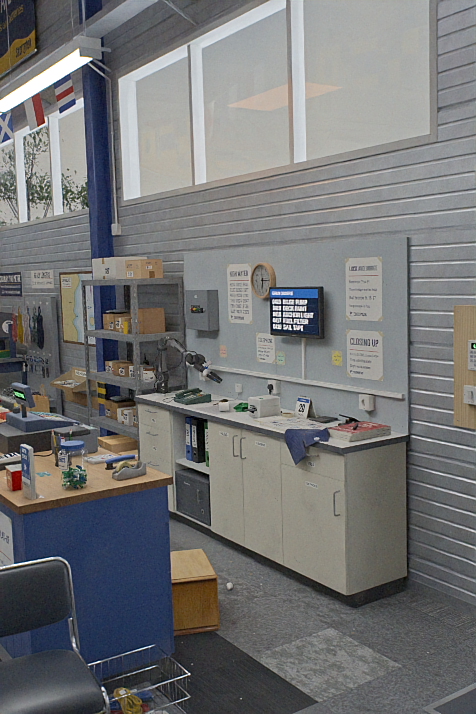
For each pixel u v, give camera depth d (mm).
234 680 3495
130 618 3425
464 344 3926
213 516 5223
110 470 3625
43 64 3547
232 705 3293
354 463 4110
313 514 4320
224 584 4583
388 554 4304
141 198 6701
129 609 3419
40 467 3724
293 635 3912
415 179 4126
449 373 4047
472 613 4057
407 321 4239
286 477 4500
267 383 5368
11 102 4019
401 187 4213
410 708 3230
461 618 4045
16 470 3314
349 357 4646
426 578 4308
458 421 4001
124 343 7236
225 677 3523
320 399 4908
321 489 4243
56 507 3182
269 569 4795
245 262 5462
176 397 5631
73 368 8295
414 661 3616
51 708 2497
